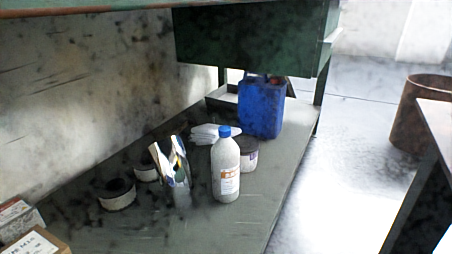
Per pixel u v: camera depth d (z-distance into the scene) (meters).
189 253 0.592
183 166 0.688
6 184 0.722
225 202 0.731
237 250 0.598
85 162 0.941
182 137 1.079
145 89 1.142
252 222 0.672
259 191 0.778
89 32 0.847
